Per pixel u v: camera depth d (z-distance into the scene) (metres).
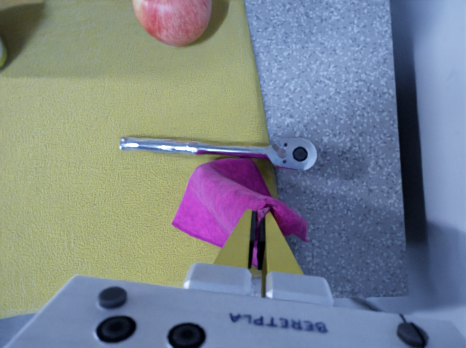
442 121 0.324
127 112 0.347
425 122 0.353
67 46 0.353
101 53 0.353
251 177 0.331
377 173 0.346
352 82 0.355
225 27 0.357
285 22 0.361
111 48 0.354
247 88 0.350
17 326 1.193
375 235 0.339
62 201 0.337
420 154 0.364
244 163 0.327
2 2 0.356
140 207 0.337
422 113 0.358
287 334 0.069
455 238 0.308
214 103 0.348
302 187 0.343
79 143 0.343
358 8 0.364
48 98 0.347
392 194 0.344
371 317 0.077
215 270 0.095
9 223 0.334
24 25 0.354
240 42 0.355
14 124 0.344
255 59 0.356
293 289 0.089
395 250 0.338
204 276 0.091
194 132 0.345
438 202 0.333
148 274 0.330
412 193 0.381
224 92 0.350
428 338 0.070
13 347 0.060
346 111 0.352
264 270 0.120
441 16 0.323
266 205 0.163
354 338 0.070
